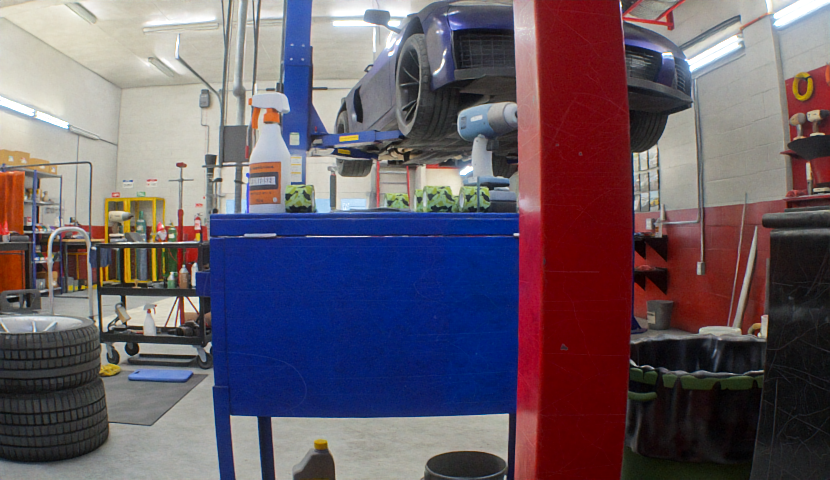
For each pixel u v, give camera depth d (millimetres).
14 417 1922
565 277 485
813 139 1954
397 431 2767
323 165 12429
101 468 2040
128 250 11569
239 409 1123
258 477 2135
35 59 8202
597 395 488
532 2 487
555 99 483
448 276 1153
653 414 1188
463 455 1484
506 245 1161
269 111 1214
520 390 547
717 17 4652
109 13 7708
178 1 7636
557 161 484
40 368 2007
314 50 10428
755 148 4186
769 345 323
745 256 4465
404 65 3955
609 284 488
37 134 8555
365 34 9635
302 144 4707
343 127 6280
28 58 7963
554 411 485
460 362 1155
